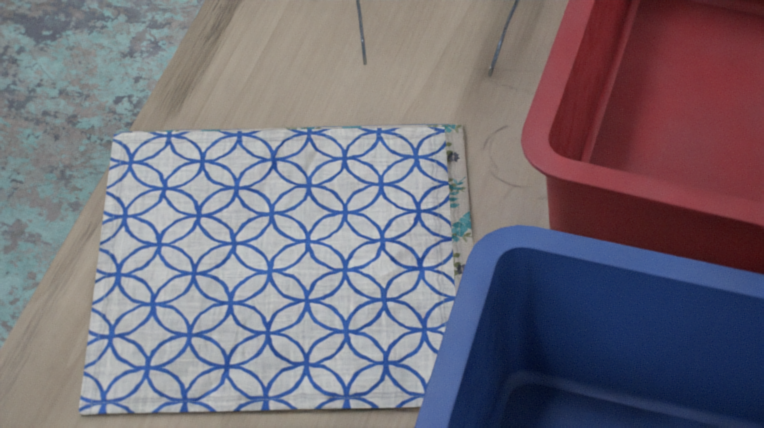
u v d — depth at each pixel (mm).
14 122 2433
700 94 1207
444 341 912
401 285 1084
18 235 2284
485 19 1269
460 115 1198
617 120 1189
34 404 1025
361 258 1100
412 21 1267
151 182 1148
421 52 1243
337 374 1036
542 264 965
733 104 1200
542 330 1005
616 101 1202
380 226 1119
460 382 894
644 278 950
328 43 1250
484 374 965
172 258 1101
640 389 1017
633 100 1203
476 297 933
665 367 997
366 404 1020
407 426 1014
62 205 2322
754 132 1181
